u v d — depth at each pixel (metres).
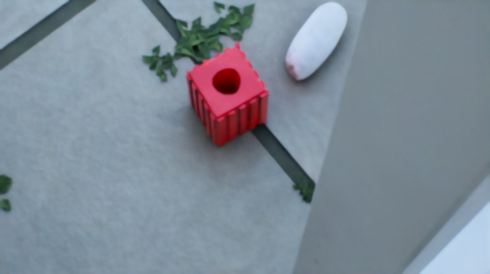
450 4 0.157
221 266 0.821
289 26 0.887
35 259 0.823
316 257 0.392
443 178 0.211
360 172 0.263
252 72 0.797
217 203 0.837
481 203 0.275
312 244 0.383
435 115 0.193
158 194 0.840
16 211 0.836
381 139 0.231
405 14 0.175
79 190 0.841
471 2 0.150
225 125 0.812
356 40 0.205
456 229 0.305
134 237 0.829
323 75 0.872
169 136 0.856
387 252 0.291
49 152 0.852
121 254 0.824
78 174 0.846
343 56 0.878
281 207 0.836
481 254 0.589
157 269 0.820
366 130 0.237
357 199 0.283
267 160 0.849
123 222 0.833
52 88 0.870
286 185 0.842
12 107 0.865
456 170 0.201
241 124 0.827
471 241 0.592
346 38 0.883
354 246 0.323
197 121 0.860
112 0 0.897
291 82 0.870
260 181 0.843
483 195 0.245
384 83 0.206
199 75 0.797
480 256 0.589
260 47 0.881
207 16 0.891
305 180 0.845
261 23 0.888
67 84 0.871
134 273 0.819
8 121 0.861
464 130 0.184
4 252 0.825
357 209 0.290
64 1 0.897
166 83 0.871
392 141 0.225
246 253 0.824
